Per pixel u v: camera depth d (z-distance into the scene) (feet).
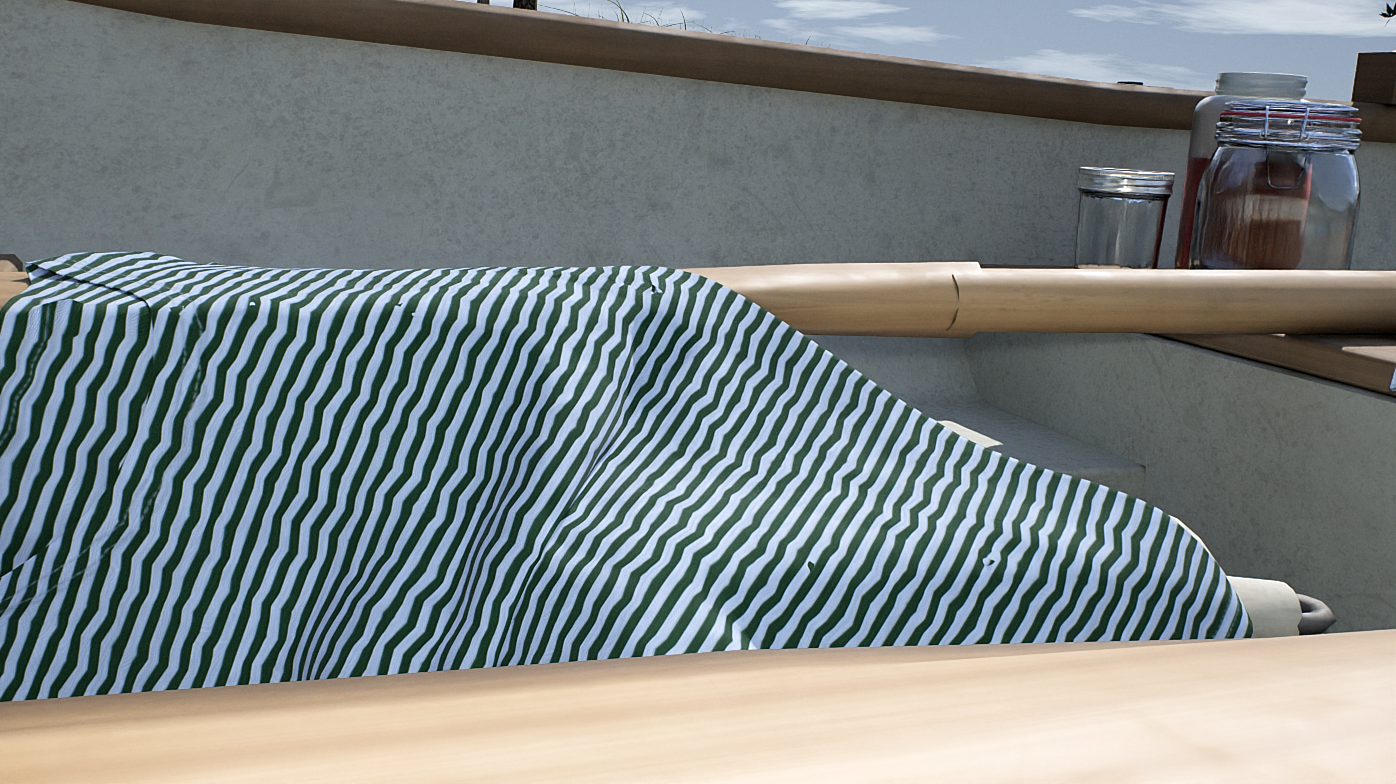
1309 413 2.701
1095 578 1.921
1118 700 0.680
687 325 2.131
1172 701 0.673
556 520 1.844
